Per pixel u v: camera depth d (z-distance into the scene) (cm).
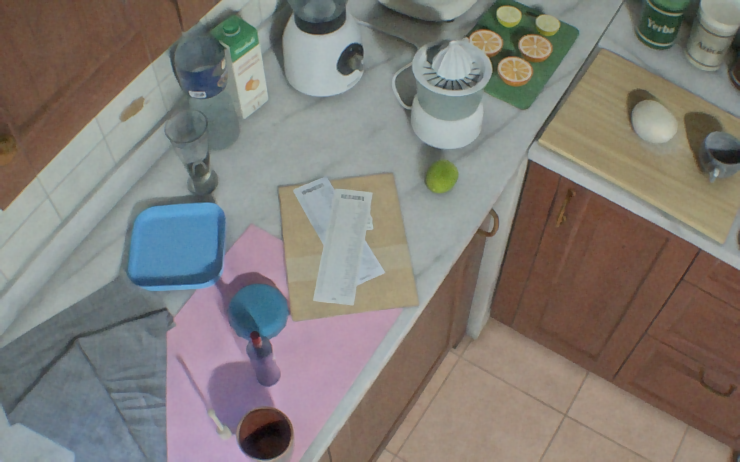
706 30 151.0
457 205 138.5
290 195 138.9
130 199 138.7
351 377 120.1
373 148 145.5
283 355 122.0
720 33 149.4
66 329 123.6
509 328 224.2
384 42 161.6
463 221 136.7
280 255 132.1
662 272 155.9
